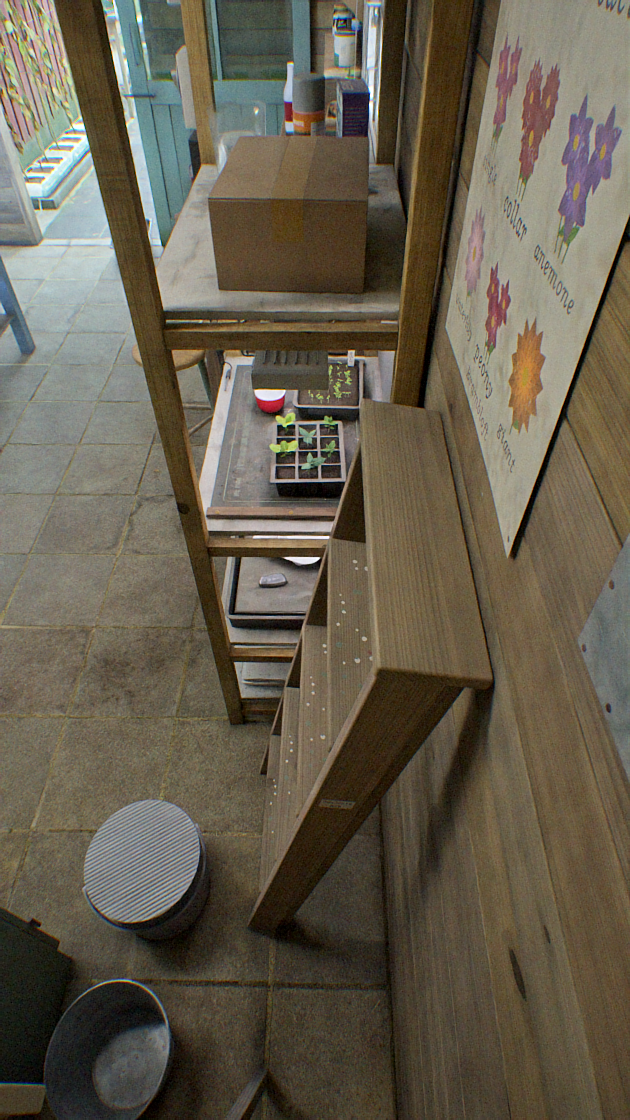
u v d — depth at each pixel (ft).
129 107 21.969
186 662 6.937
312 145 3.504
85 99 2.386
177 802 5.890
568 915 1.360
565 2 1.380
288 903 4.453
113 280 13.451
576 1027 1.307
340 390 5.286
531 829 1.600
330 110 11.306
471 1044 2.233
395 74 4.298
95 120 2.437
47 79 19.190
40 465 9.252
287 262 3.163
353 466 3.041
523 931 1.657
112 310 12.513
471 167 2.339
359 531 3.387
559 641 1.426
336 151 3.431
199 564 4.479
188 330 3.123
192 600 7.526
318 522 4.434
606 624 1.172
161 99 12.350
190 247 3.683
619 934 1.126
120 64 21.050
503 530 1.824
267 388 3.714
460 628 2.061
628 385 1.110
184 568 7.871
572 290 1.340
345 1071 4.567
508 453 1.800
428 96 2.362
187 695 6.657
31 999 4.340
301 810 3.168
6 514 8.546
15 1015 4.114
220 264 3.194
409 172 4.120
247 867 5.504
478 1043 2.124
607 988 1.172
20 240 14.622
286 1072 4.564
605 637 1.176
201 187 4.382
